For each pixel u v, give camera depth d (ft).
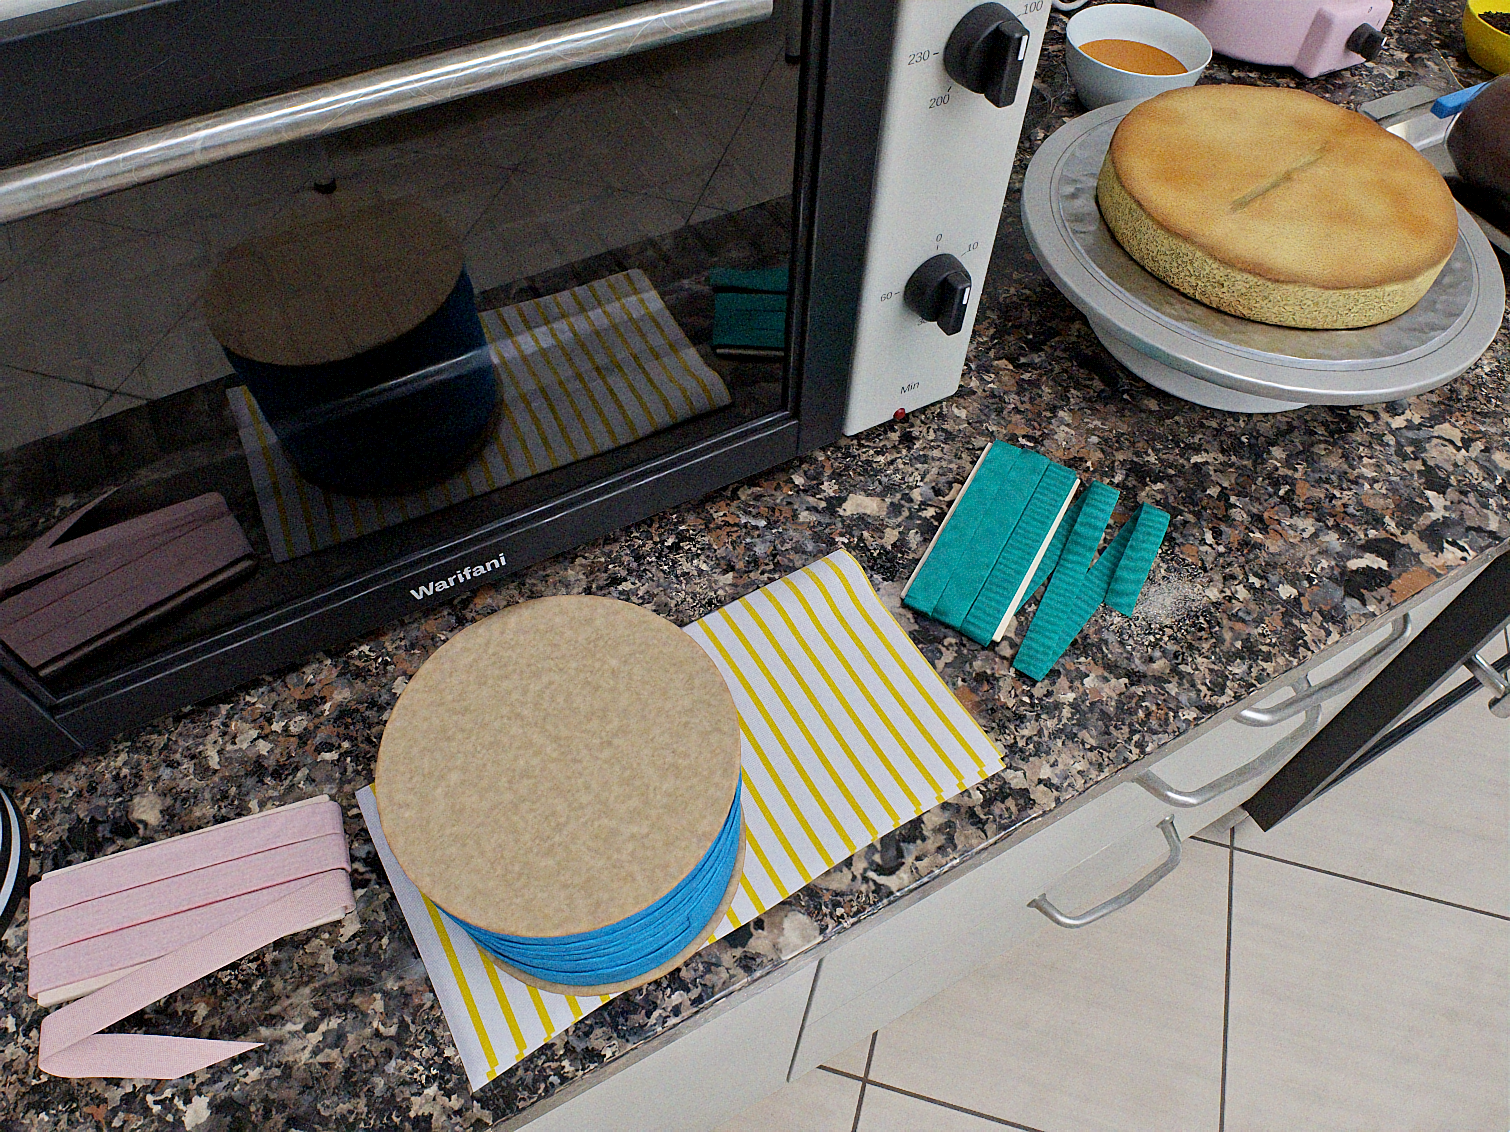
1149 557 1.724
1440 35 2.915
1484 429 1.978
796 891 1.423
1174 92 2.005
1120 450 1.917
